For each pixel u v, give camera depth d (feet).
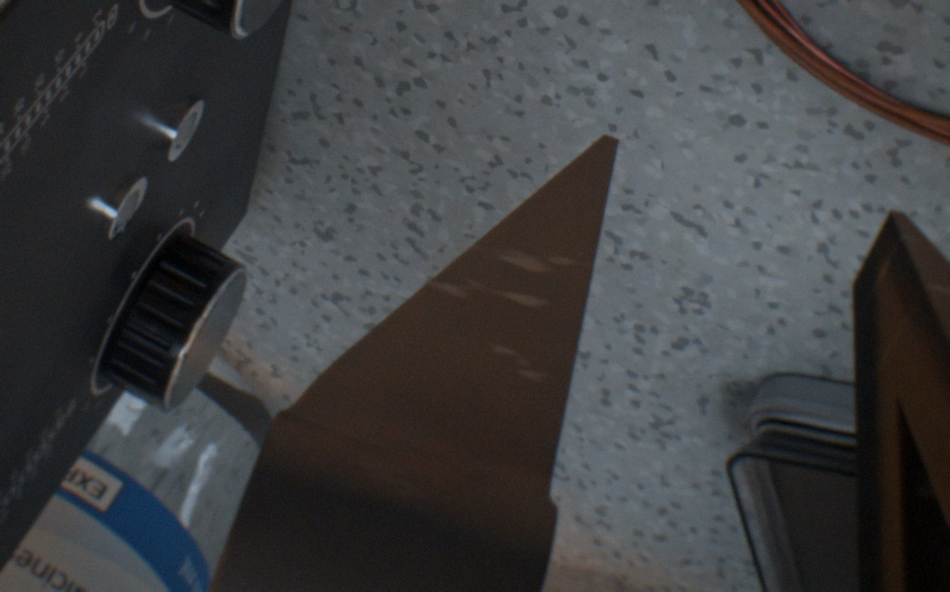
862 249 1.169
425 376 0.485
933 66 1.052
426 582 0.400
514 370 0.498
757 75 1.112
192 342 1.160
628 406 1.378
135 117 0.997
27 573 1.410
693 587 1.496
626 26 1.132
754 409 1.271
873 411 0.607
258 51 1.182
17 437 1.073
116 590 1.437
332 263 1.420
